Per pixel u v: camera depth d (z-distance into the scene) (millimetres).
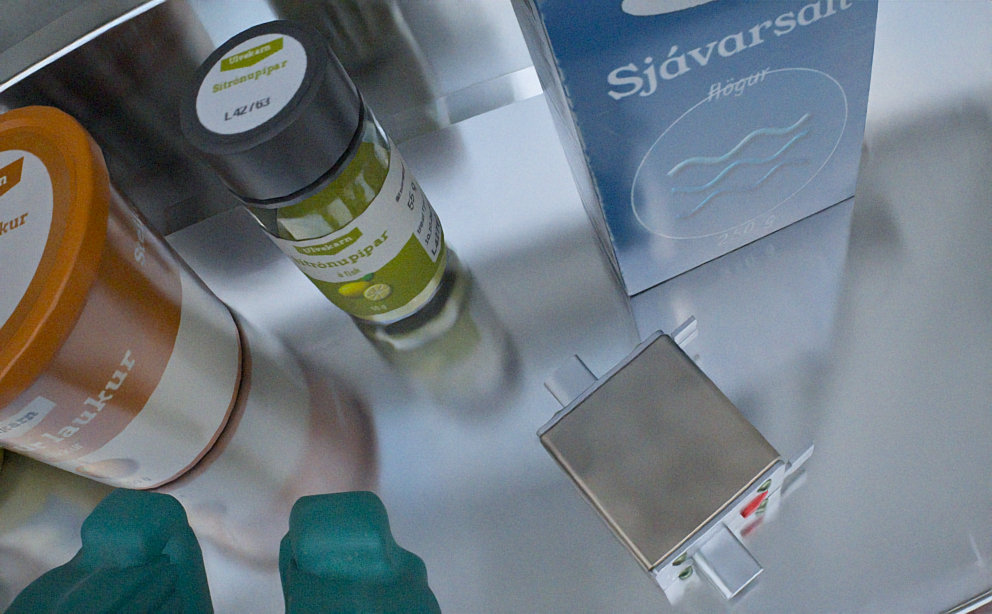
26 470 314
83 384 226
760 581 233
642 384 234
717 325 267
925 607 216
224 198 335
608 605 241
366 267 257
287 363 301
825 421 246
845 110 227
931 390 240
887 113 280
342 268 254
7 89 259
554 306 283
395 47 293
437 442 275
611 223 238
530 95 320
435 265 281
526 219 299
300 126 204
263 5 263
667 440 227
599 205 232
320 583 124
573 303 282
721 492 217
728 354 262
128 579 124
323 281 264
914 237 260
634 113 201
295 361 300
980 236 254
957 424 234
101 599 117
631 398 234
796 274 266
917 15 293
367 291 267
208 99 213
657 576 216
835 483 238
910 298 253
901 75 285
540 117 315
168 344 255
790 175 246
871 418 242
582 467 230
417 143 324
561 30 172
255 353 306
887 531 228
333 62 211
